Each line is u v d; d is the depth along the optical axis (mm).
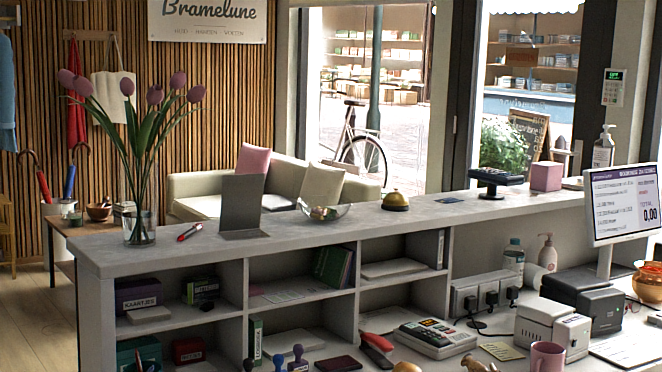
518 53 3811
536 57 3717
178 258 1605
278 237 1776
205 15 5368
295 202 4775
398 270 2048
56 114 4930
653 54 3277
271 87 5821
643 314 2248
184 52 5366
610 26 3356
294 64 5729
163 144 5394
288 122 5792
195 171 5354
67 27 4883
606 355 1914
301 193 4636
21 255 4992
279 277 1972
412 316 2143
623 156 3354
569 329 1843
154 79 5268
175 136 5450
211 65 5512
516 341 1973
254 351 1790
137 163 1657
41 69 4822
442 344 1876
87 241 1688
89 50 4991
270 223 1908
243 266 1721
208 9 5373
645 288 2325
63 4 4828
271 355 1835
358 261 1916
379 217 2013
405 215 2046
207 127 5570
